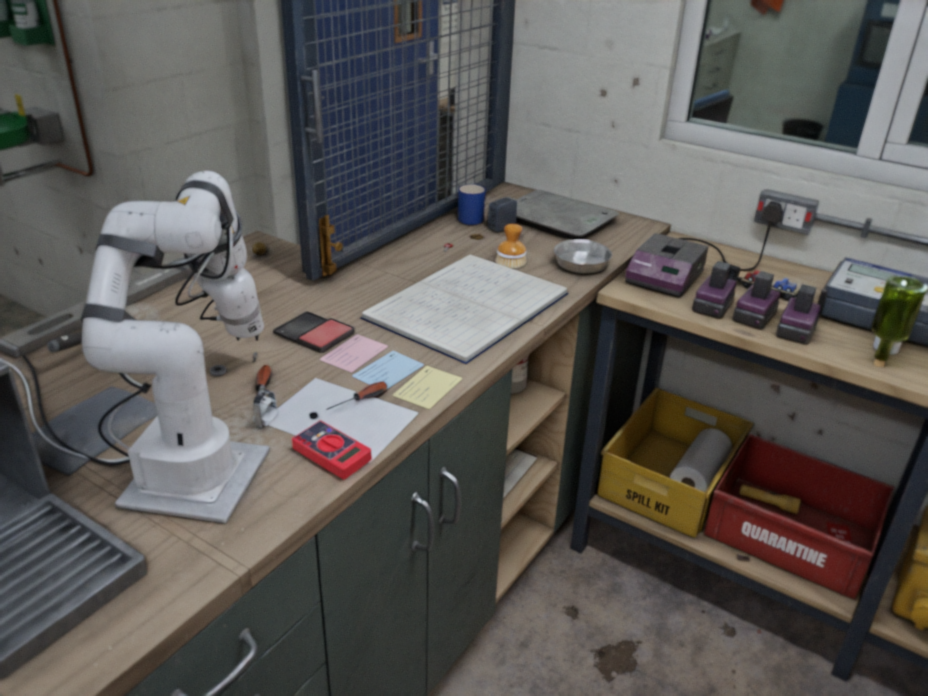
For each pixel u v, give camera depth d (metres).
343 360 1.675
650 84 2.243
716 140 2.234
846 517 2.312
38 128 2.839
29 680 1.013
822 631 2.254
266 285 1.956
